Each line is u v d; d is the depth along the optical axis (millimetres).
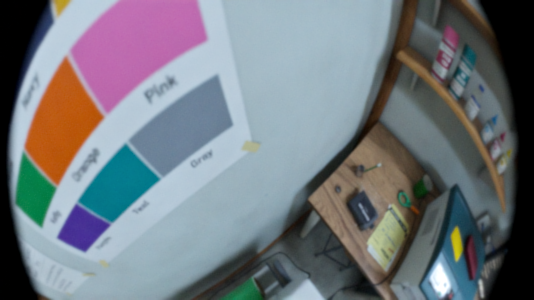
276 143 357
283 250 1331
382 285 403
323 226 1388
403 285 321
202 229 388
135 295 389
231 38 156
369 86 542
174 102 160
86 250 145
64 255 95
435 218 359
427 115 477
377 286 408
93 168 118
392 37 415
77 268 131
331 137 581
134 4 69
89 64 67
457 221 235
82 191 113
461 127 295
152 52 111
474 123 173
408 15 315
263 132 304
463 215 230
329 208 599
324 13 198
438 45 263
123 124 128
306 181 725
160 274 403
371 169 653
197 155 232
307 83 292
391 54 509
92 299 204
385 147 699
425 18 252
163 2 86
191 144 213
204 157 244
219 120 220
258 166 370
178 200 262
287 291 438
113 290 271
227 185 337
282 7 160
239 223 523
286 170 489
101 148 118
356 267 1142
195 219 338
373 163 666
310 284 395
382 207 559
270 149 357
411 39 378
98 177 129
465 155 300
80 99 74
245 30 158
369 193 600
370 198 589
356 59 349
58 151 67
